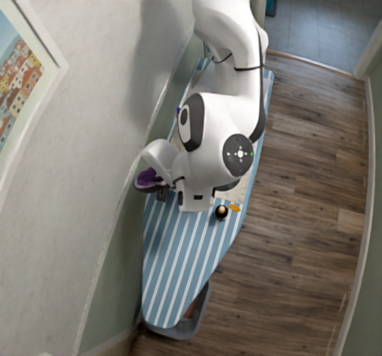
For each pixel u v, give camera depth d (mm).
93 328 913
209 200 571
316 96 2052
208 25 447
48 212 549
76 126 579
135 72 783
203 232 951
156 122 1085
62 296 662
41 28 344
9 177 385
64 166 573
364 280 1430
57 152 536
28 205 477
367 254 1511
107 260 935
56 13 383
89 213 738
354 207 1728
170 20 905
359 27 2317
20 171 435
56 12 382
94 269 843
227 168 431
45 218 542
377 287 1240
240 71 519
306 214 1762
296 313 1553
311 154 1896
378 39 1555
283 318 1555
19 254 467
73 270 706
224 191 988
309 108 2022
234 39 463
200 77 1150
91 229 770
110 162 792
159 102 1037
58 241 609
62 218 609
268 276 1662
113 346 1164
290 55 2216
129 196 1006
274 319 1561
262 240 1744
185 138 488
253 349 1508
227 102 485
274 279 1650
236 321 1589
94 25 510
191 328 1453
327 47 2230
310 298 1573
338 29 2317
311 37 2289
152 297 894
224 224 952
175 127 1096
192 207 554
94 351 957
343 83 2074
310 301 1566
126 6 598
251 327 1563
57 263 618
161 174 652
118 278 1088
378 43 1588
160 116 1112
